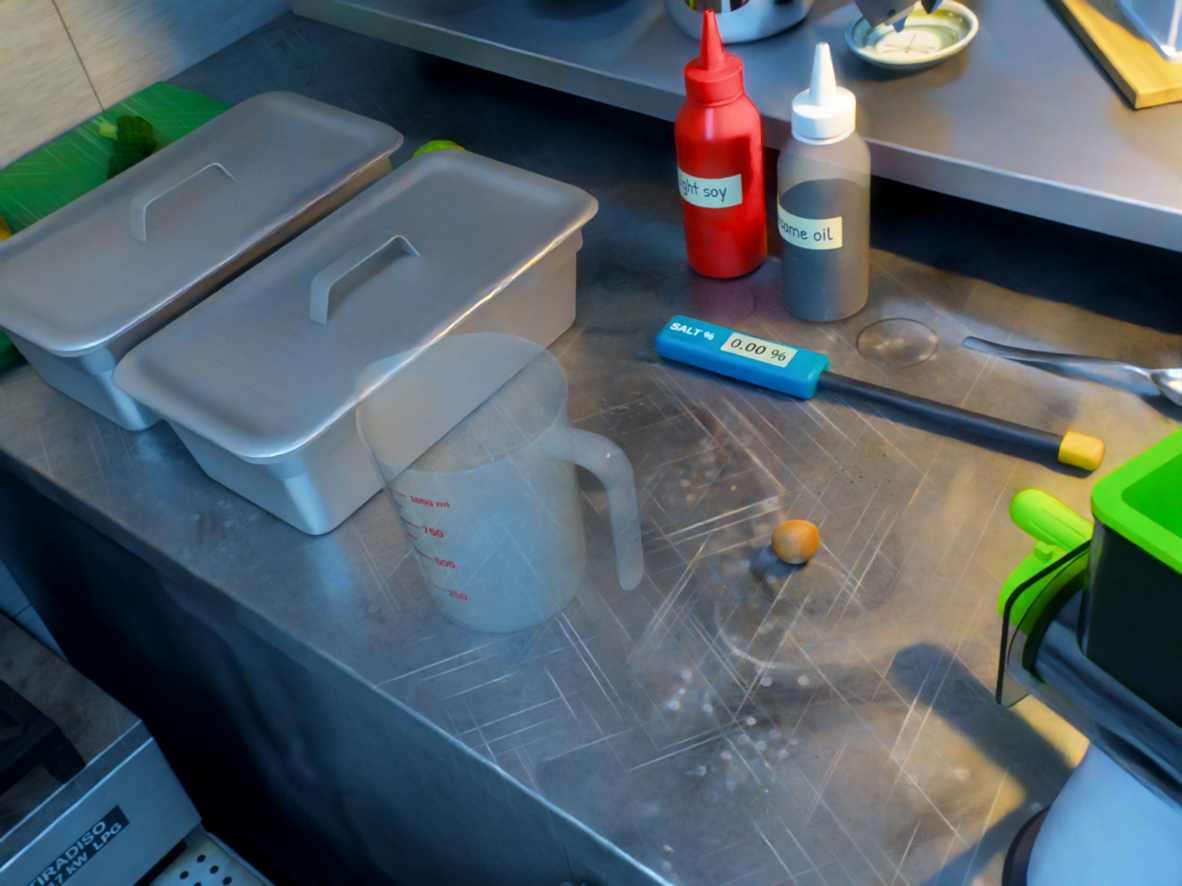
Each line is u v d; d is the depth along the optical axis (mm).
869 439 873
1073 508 805
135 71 1398
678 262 1050
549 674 770
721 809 691
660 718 737
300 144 1073
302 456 817
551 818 714
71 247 1005
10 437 1010
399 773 997
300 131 1089
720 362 930
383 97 1326
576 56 1133
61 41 1329
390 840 1132
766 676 747
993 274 979
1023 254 990
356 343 868
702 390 933
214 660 1152
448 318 867
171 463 961
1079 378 886
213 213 1014
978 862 652
